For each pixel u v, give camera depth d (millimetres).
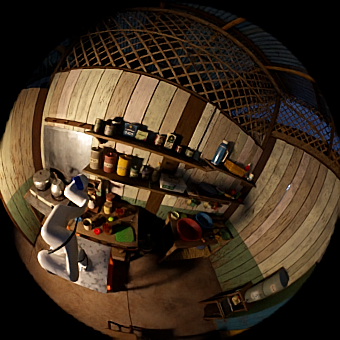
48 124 534
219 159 982
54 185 588
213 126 967
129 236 855
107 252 601
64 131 664
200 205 1493
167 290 905
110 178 790
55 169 805
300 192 565
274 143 1041
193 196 1345
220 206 1618
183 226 1261
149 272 1116
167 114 850
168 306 642
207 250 1604
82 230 650
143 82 665
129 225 978
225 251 1366
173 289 939
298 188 613
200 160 1133
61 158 780
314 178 369
